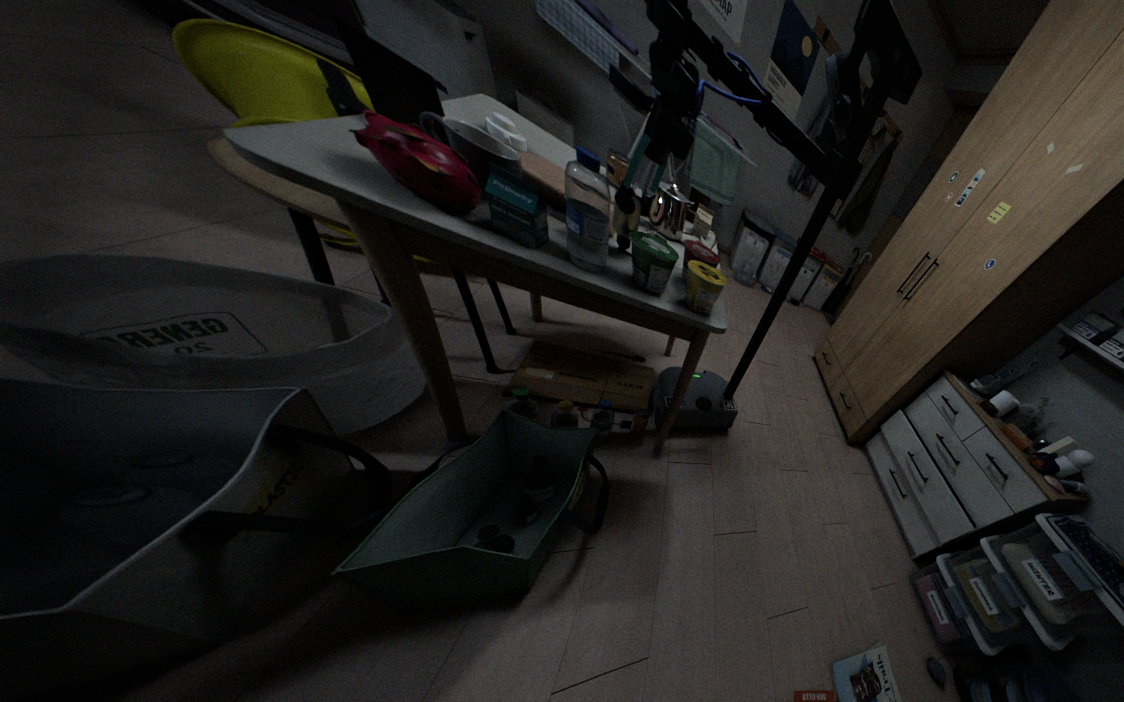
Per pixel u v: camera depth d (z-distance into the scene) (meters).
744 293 2.721
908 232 1.849
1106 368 1.423
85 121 1.077
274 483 0.599
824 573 1.260
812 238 0.953
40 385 0.556
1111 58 1.187
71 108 1.085
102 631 0.506
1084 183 1.148
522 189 0.565
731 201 2.378
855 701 1.012
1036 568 1.093
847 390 2.070
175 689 0.595
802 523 1.366
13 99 1.045
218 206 1.066
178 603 0.542
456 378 1.021
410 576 0.589
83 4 1.317
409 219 0.519
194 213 1.028
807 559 1.258
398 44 1.793
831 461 1.790
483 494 0.830
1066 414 1.503
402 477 0.819
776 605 1.070
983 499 1.342
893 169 2.970
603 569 0.880
